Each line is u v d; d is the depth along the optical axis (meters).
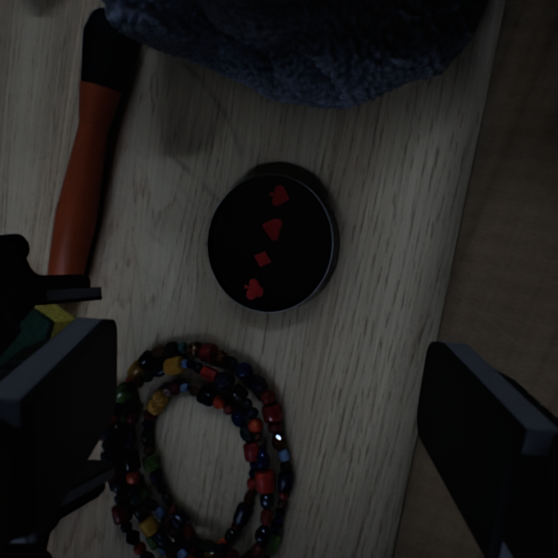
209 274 0.301
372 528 0.266
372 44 0.204
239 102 0.291
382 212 0.261
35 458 0.067
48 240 0.351
